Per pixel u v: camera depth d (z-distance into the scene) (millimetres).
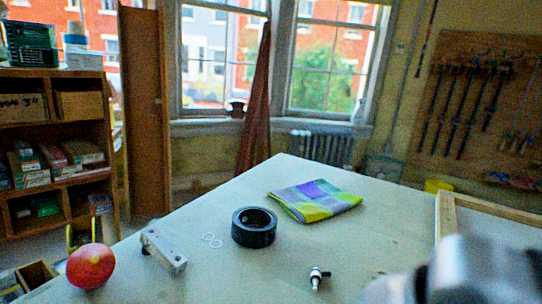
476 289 153
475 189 2732
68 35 1233
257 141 2818
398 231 724
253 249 604
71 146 1341
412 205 868
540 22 2244
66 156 1327
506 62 2317
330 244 646
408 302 189
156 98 2061
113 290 472
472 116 2522
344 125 2836
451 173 2753
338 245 645
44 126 1381
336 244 648
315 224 717
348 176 1036
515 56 2341
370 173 2912
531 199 2588
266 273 542
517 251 170
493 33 2352
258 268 552
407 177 2930
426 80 2634
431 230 744
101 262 444
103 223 1686
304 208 753
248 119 2548
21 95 1052
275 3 2467
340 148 2711
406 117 2780
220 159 2683
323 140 2667
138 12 1949
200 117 2448
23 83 1281
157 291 478
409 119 2776
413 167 2864
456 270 166
